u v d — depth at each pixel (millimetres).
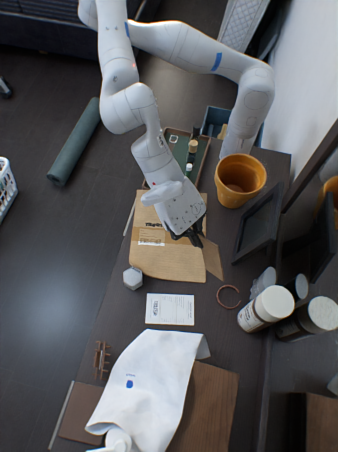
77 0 2039
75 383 740
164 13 2856
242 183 997
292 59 1615
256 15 2117
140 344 735
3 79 2236
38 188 1966
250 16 2121
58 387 1470
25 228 1838
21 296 1657
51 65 2492
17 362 1513
